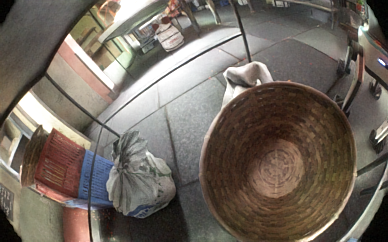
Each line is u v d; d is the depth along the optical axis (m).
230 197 0.282
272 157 0.372
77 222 0.608
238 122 0.397
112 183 0.354
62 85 1.240
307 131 0.291
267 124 0.399
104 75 1.618
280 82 0.314
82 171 0.508
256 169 0.379
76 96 1.479
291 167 0.312
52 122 0.582
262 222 0.208
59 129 0.638
